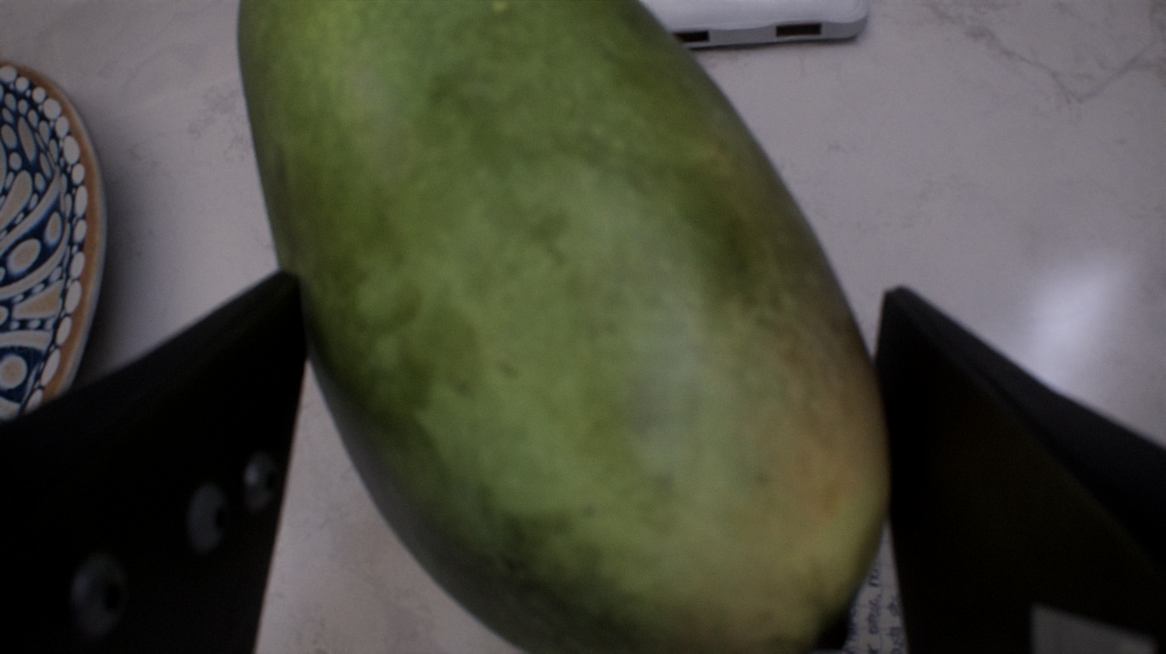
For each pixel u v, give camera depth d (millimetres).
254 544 93
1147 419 205
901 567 96
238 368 88
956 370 84
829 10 247
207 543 80
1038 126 238
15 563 55
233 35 307
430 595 223
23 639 55
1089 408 74
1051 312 219
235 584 89
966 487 81
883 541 207
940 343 88
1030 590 69
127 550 68
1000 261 226
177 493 76
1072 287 220
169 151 293
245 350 89
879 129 246
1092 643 60
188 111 298
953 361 84
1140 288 217
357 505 235
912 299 99
